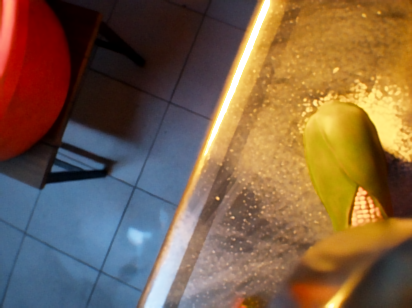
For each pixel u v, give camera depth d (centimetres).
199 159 35.9
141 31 129.7
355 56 34.0
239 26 125.7
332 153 28.6
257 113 35.0
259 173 34.9
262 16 35.1
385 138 33.6
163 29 128.8
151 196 128.4
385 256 5.2
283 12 34.7
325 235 34.1
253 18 125.2
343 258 5.8
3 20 54.7
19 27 55.5
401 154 33.4
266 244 34.7
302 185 34.4
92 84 131.6
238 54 125.5
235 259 35.1
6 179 135.0
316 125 29.7
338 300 5.0
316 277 5.9
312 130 30.1
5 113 63.7
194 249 35.4
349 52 34.1
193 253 35.4
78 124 131.9
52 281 132.2
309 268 6.2
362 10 34.0
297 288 6.1
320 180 30.2
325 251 6.4
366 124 29.0
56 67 78.0
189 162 127.0
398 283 5.1
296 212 34.5
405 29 33.5
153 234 128.1
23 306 133.6
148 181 128.6
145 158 128.8
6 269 134.6
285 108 34.7
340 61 34.2
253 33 35.3
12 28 54.6
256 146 35.0
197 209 35.3
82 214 131.2
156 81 128.8
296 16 34.7
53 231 132.4
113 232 129.8
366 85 33.9
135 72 129.8
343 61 34.2
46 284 132.5
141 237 128.6
